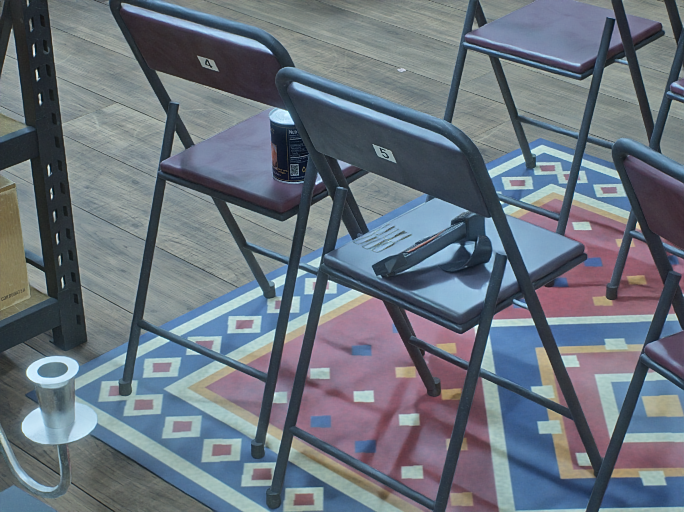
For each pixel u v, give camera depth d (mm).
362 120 2594
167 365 3413
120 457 3147
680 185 2340
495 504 2978
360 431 3188
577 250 2835
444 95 4589
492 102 4538
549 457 3098
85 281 3740
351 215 2922
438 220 2934
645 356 2566
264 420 3102
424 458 3106
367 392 3304
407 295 2721
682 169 2291
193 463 3114
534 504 2975
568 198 3599
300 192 3047
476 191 2522
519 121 4035
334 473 3075
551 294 3618
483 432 3175
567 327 3497
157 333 3251
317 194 3081
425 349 3135
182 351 3458
